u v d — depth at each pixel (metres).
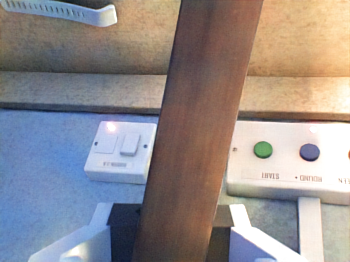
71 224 0.526
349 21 0.515
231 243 0.121
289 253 0.107
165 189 0.104
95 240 0.115
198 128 0.102
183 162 0.103
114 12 0.554
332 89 0.573
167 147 0.103
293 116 0.567
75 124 0.633
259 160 0.501
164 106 0.101
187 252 0.107
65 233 0.519
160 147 0.103
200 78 0.100
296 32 0.539
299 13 0.516
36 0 0.562
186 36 0.098
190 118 0.102
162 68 0.630
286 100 0.573
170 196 0.105
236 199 0.515
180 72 0.100
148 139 0.551
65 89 0.649
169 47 0.594
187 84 0.100
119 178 0.538
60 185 0.566
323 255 0.459
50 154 0.602
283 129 0.525
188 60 0.099
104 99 0.624
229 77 0.100
